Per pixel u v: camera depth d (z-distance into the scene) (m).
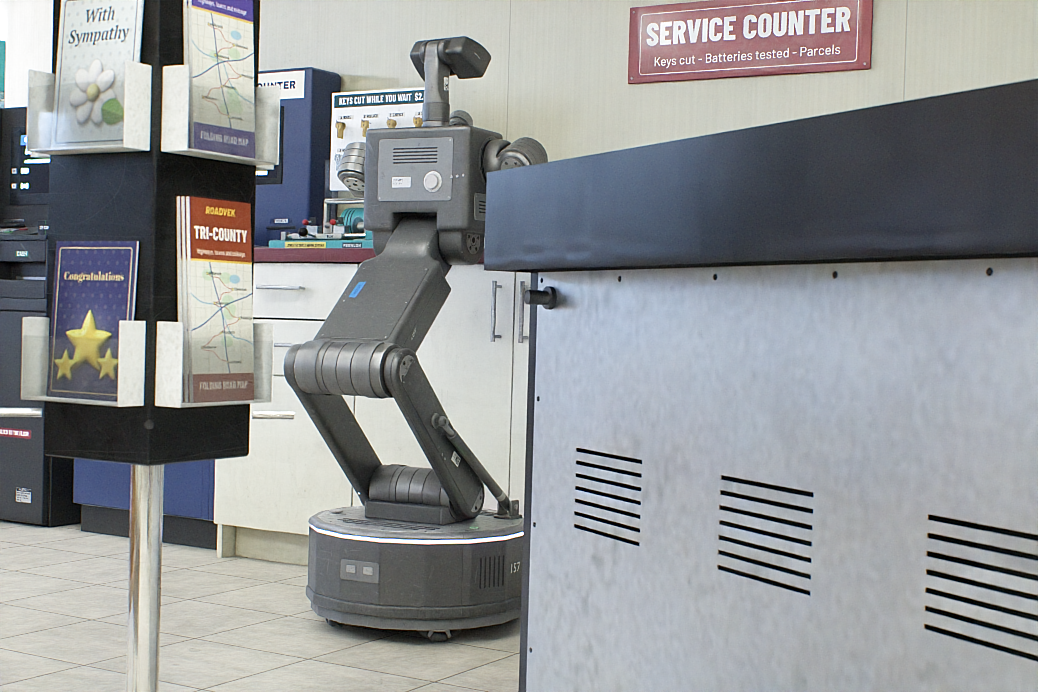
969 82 3.837
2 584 3.849
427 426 3.237
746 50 4.140
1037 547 1.220
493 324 3.804
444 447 3.306
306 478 4.164
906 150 1.265
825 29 4.024
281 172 4.793
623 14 4.346
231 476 4.305
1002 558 1.254
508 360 3.824
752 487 1.574
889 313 1.386
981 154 1.187
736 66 4.156
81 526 4.788
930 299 1.337
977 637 1.279
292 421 4.189
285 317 4.200
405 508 3.434
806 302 1.497
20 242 4.870
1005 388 1.254
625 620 1.802
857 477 1.423
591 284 1.890
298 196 4.761
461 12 4.634
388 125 4.461
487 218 2.005
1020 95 1.150
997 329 1.263
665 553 1.725
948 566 1.311
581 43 4.417
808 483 1.490
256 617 3.529
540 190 1.868
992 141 1.176
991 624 1.368
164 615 3.521
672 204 1.593
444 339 3.925
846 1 3.993
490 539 3.326
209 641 3.261
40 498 4.824
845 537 1.437
